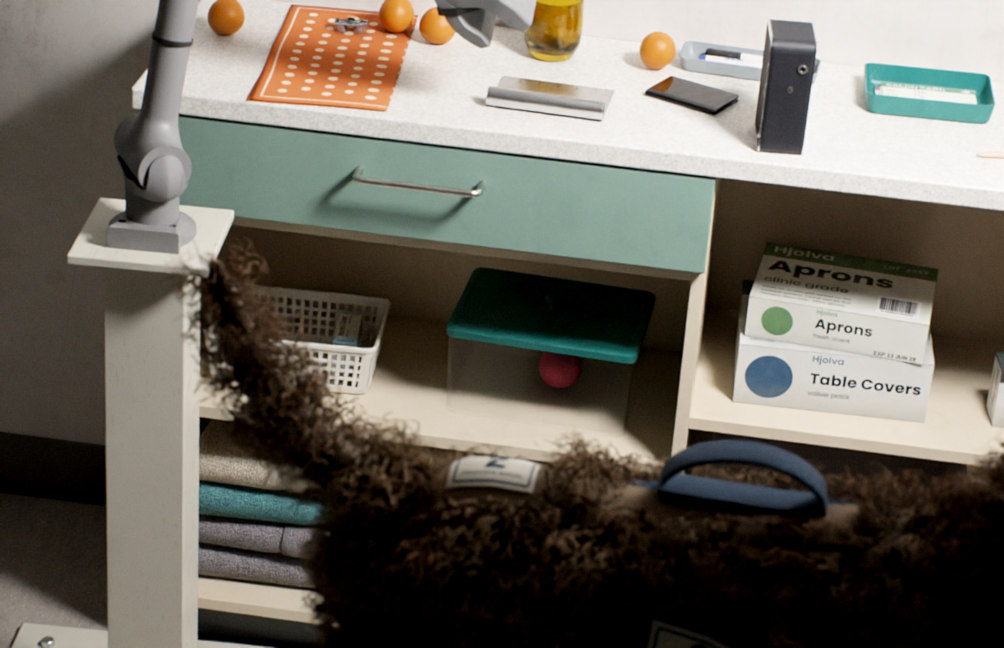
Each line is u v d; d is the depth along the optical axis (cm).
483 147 304.0
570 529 147.3
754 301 320.5
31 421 377.7
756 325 321.9
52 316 368.5
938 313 345.7
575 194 305.5
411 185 304.1
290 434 147.0
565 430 331.3
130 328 293.2
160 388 296.7
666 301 351.1
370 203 310.3
